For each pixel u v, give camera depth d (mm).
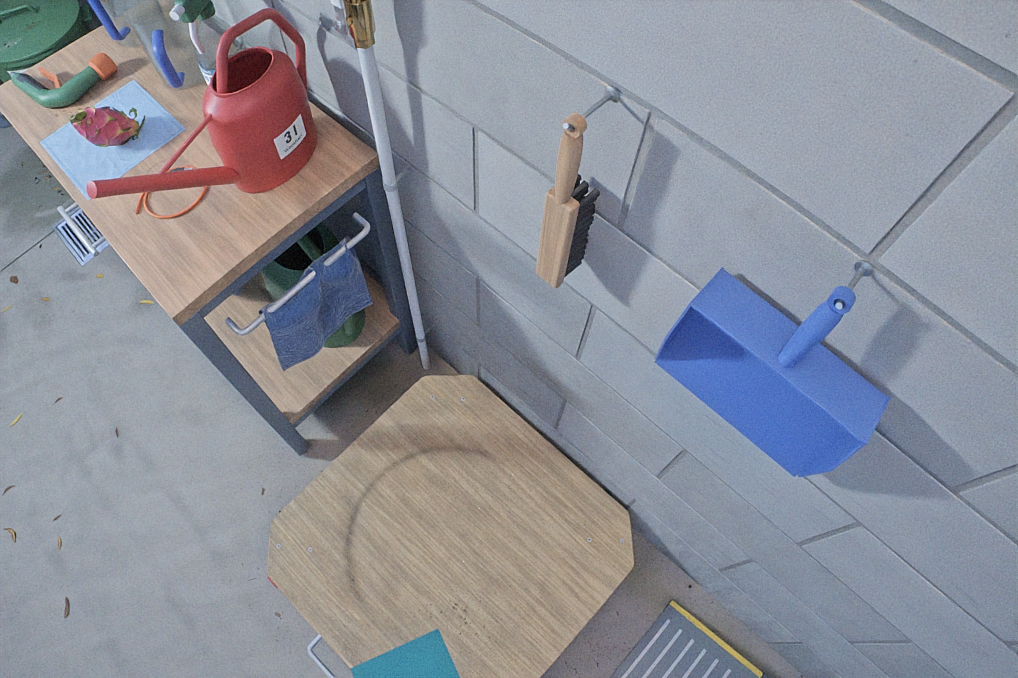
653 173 664
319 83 1108
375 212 1199
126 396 1723
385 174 1041
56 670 1401
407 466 1518
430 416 1574
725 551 1252
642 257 785
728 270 683
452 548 1436
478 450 1539
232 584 1513
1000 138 379
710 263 698
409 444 1542
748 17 455
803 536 966
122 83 1174
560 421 1434
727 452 966
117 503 1589
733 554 1232
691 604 1516
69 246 1947
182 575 1516
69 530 1552
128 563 1522
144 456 1649
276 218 1024
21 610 1458
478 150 887
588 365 1121
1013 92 357
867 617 987
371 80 856
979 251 443
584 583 1407
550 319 1104
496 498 1489
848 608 1017
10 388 1724
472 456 1532
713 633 1456
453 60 775
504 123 796
